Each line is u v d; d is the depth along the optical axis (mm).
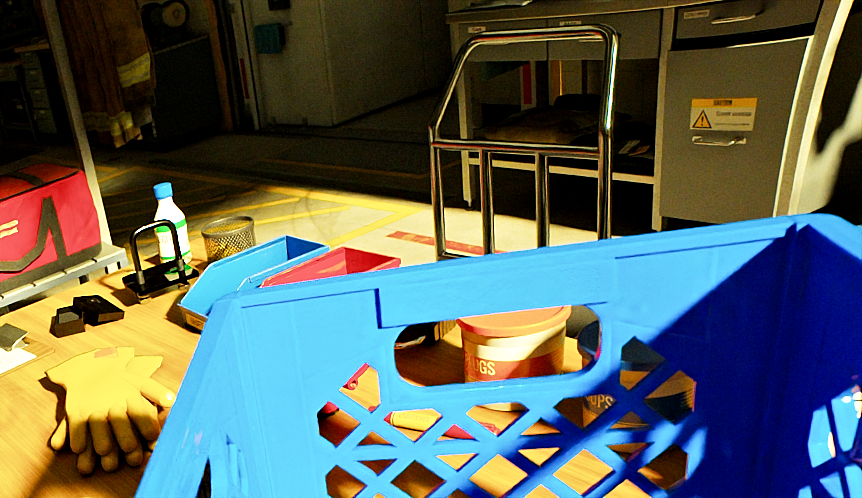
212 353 503
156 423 1017
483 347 863
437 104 2417
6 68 8698
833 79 2614
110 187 6264
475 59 3548
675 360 514
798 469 488
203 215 4999
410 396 575
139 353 1262
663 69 2877
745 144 2733
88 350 1323
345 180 4860
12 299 3082
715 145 2815
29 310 1563
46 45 7647
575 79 3935
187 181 5808
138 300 1440
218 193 5333
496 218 3767
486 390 558
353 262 1196
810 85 2546
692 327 501
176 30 6973
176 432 432
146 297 1432
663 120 2937
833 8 2458
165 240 1533
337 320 562
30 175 3114
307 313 565
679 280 490
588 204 3641
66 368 1176
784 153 2652
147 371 1153
